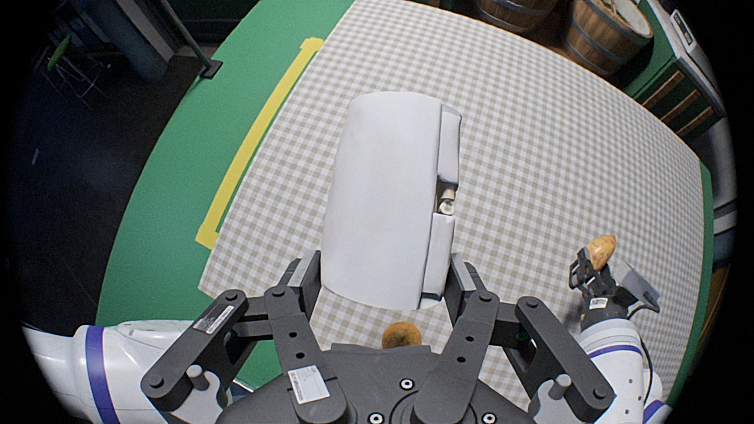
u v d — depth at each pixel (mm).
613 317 243
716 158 813
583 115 587
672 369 361
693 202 494
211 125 630
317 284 138
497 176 555
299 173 579
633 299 242
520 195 541
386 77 634
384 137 131
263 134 611
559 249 505
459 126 137
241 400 57
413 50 655
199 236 554
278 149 597
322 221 549
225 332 83
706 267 427
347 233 128
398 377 68
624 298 250
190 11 1287
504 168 559
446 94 613
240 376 471
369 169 130
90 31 1456
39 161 1625
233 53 697
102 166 1465
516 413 51
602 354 206
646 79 687
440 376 58
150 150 1453
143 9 1182
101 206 1377
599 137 569
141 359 214
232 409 53
